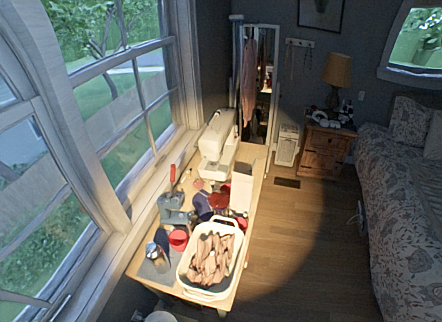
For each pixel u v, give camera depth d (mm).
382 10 1345
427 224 924
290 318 1188
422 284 757
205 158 1182
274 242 1722
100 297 633
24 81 421
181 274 727
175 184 1309
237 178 945
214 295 633
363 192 1668
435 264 775
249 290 1402
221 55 1774
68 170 602
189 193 1210
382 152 1531
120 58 743
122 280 836
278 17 1721
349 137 1860
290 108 2314
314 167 2221
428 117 1423
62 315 557
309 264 1522
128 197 973
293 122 2411
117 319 785
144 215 953
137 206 995
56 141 537
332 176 2207
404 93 1643
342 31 1586
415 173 1238
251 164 1391
